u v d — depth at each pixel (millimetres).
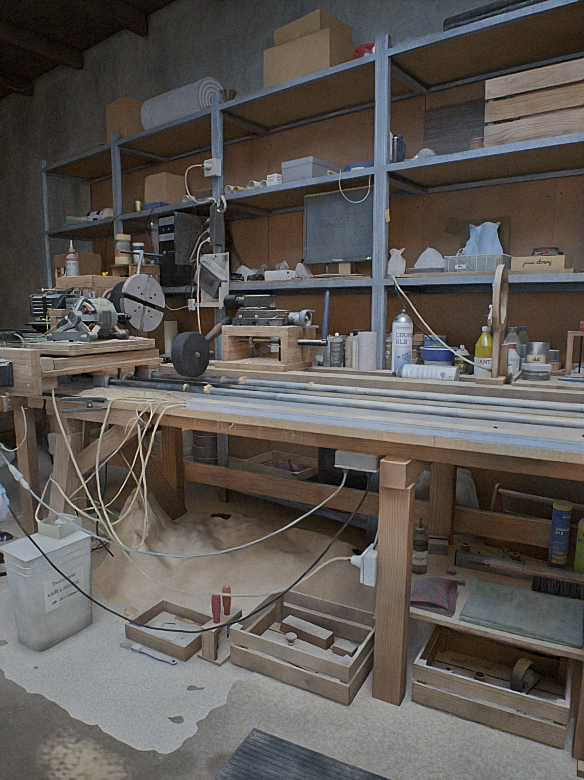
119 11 3393
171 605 1910
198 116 2819
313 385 1812
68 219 3905
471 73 2284
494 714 1367
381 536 1421
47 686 1534
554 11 1763
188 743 1336
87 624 1838
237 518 2351
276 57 2535
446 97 2404
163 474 2359
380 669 1479
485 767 1255
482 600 1502
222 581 2053
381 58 2136
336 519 2574
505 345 1668
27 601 1656
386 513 1405
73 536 1790
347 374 1884
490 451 1206
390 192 2624
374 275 2285
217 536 2250
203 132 3103
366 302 2805
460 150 2355
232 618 1717
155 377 2147
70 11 3503
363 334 1970
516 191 2272
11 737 1336
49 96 4545
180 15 3435
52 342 1902
